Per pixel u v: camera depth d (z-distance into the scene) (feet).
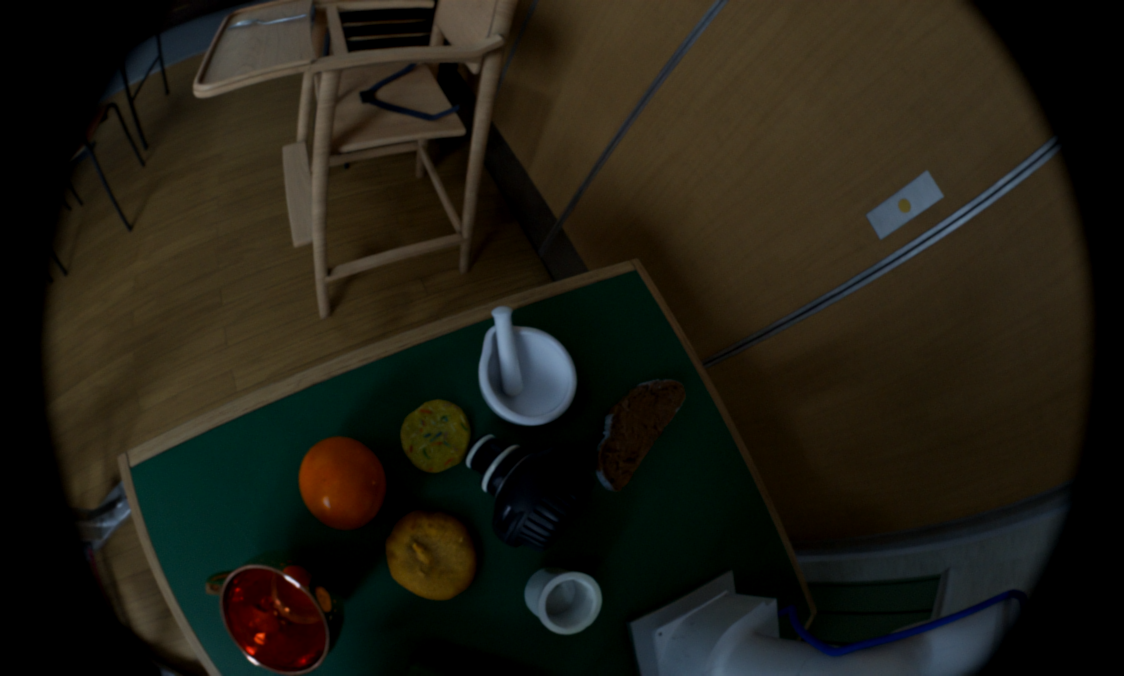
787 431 2.526
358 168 3.870
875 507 1.957
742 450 1.637
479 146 2.476
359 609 0.752
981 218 0.969
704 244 2.624
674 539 1.288
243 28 0.996
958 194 1.049
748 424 2.830
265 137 3.360
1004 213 0.825
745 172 2.129
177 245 2.393
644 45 2.227
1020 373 0.915
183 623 0.399
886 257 1.562
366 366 1.065
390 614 0.787
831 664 0.536
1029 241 0.721
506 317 1.078
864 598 1.764
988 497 1.114
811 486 2.439
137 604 0.879
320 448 0.746
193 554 0.543
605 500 1.241
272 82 3.683
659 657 0.986
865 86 1.233
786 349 2.352
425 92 2.349
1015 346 0.934
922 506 1.603
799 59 1.460
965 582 1.040
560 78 3.042
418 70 2.440
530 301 1.441
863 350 1.863
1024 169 0.618
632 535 1.225
